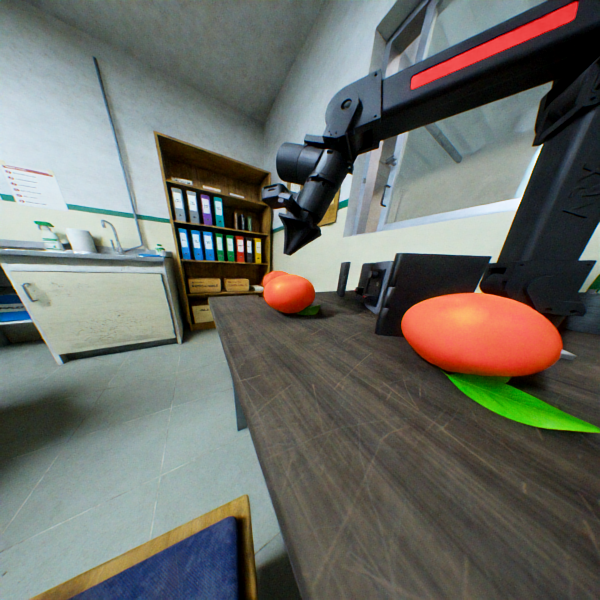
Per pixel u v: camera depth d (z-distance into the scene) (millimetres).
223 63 1103
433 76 183
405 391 136
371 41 664
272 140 1456
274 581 355
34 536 397
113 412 725
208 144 1417
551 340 105
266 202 312
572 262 183
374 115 208
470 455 90
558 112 180
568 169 169
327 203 276
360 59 711
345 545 59
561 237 184
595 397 139
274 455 86
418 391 136
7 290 1091
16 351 1142
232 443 623
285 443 92
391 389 137
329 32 824
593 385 155
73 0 862
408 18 611
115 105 1122
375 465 83
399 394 132
